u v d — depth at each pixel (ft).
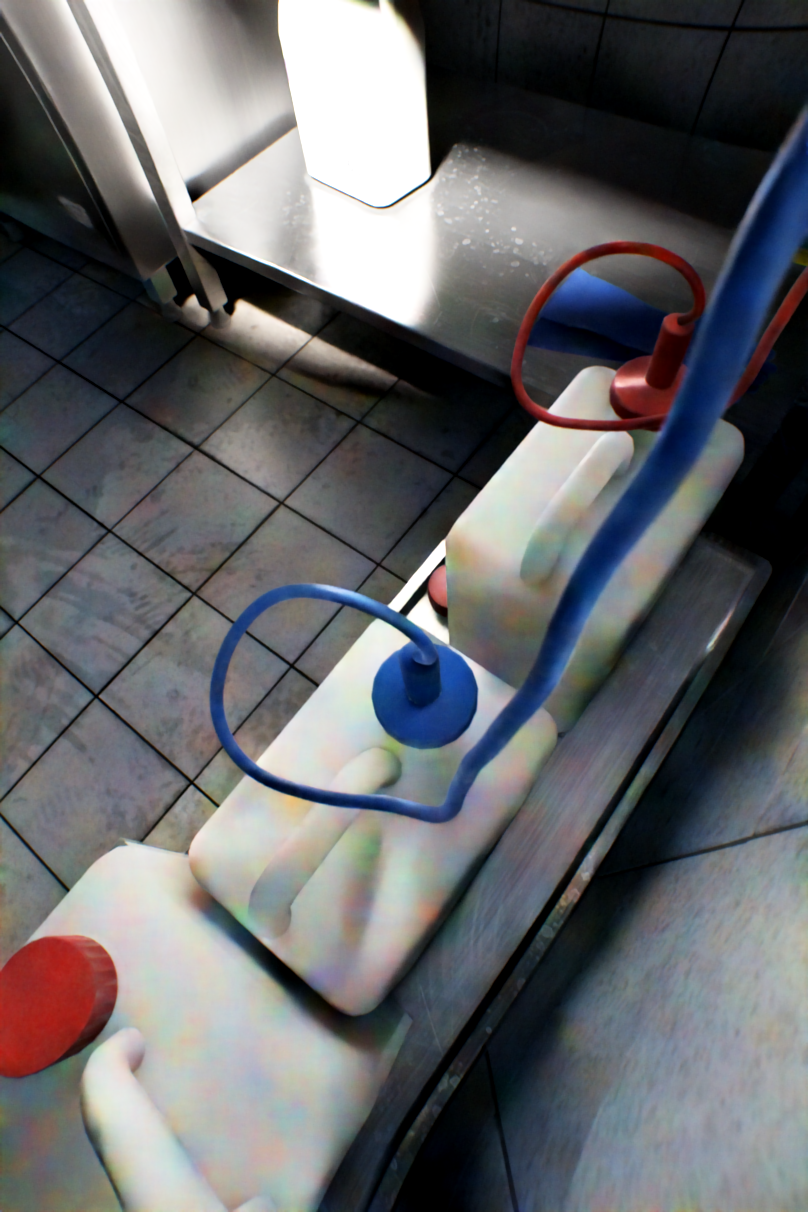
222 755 2.825
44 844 2.720
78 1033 0.901
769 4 3.098
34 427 3.821
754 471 2.238
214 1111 0.923
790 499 3.122
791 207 0.192
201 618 3.136
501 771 1.106
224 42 3.270
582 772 1.833
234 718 2.895
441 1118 1.916
